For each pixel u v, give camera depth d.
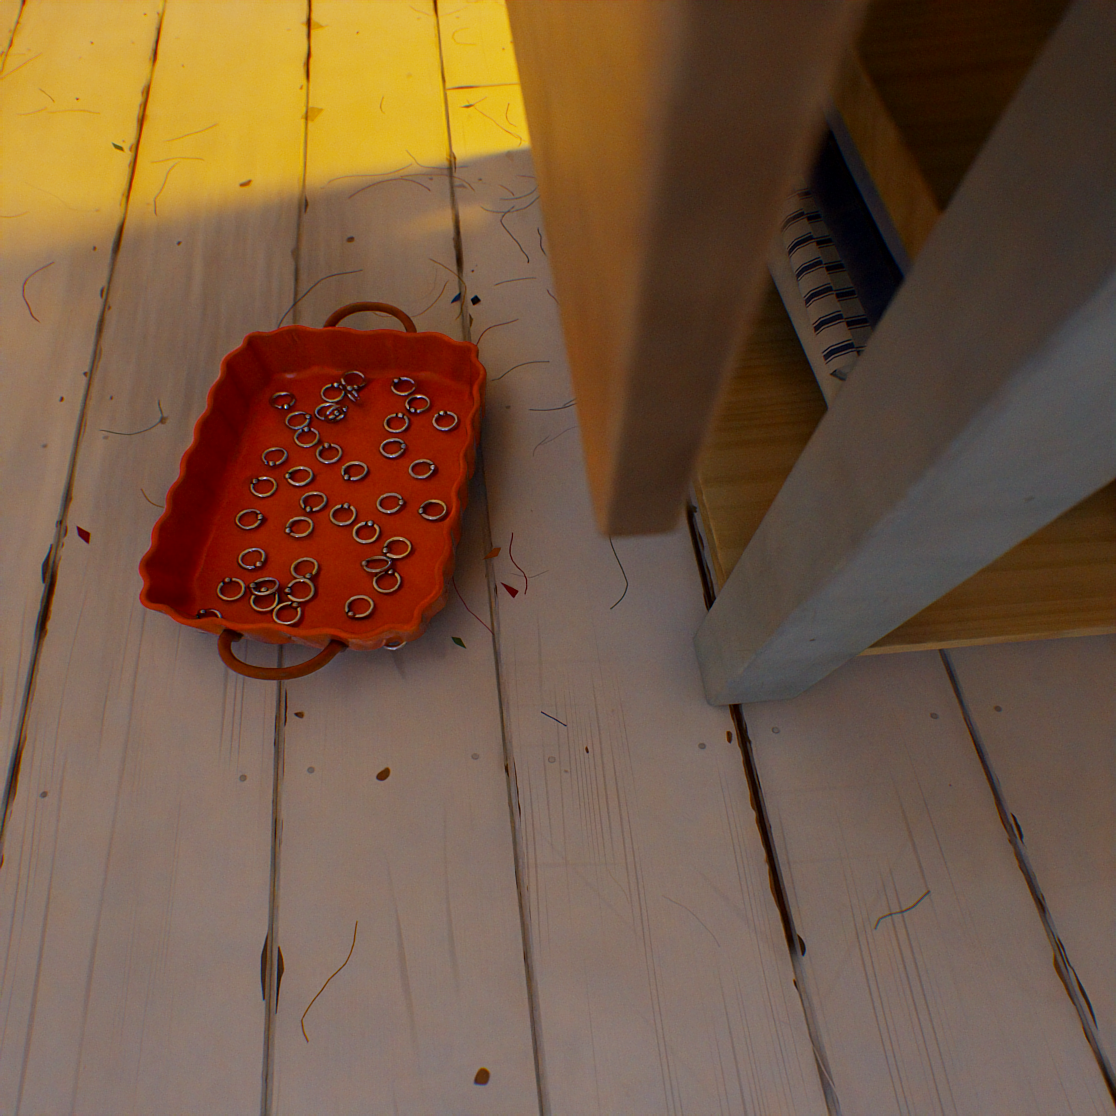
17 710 0.645
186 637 0.672
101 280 0.879
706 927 0.553
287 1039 0.530
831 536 0.330
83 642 0.672
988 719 0.618
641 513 0.193
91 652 0.668
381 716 0.634
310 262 0.882
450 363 0.749
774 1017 0.527
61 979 0.551
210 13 1.128
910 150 0.245
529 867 0.577
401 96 1.022
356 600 0.670
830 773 0.602
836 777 0.601
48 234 0.918
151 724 0.637
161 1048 0.530
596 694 0.637
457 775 0.610
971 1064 0.513
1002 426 0.218
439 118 0.998
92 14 1.135
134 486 0.747
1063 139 0.173
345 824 0.595
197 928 0.564
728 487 0.577
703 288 0.117
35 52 1.094
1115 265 0.162
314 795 0.606
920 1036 0.520
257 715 0.638
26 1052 0.532
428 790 0.606
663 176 0.096
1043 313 0.185
